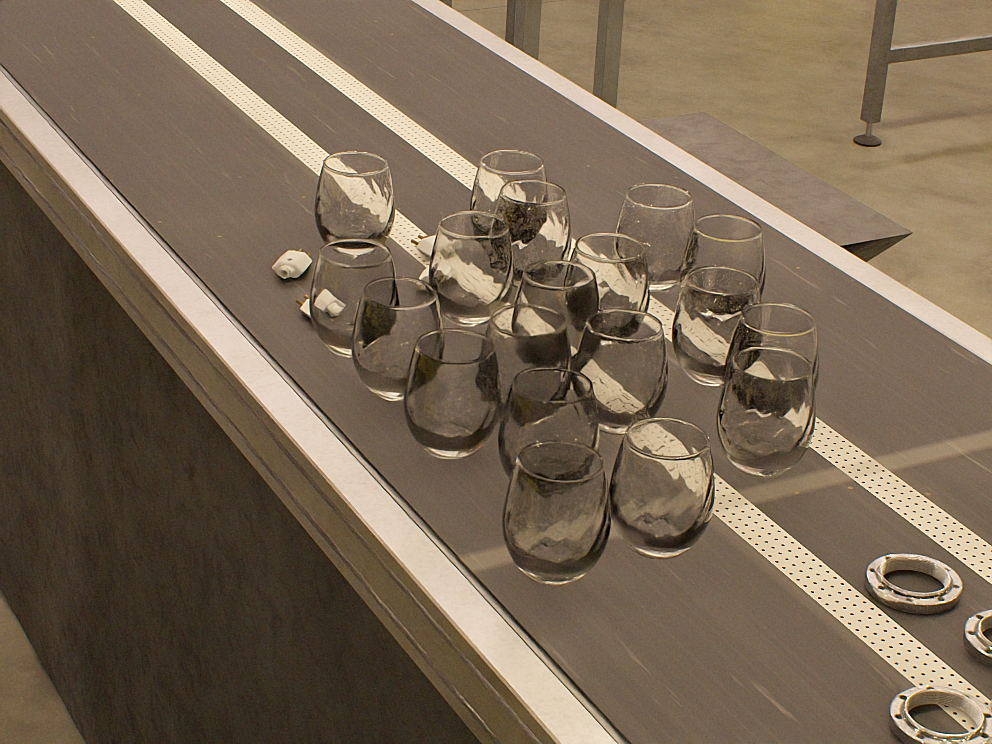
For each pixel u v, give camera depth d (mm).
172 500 2314
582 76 5811
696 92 5731
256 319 2053
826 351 2048
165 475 2322
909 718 1472
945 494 1796
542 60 5927
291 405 1896
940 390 1981
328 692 1957
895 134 5492
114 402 2462
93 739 2869
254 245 2221
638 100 5645
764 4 6561
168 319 2108
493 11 6348
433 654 1630
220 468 2136
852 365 2022
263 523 2042
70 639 2888
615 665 1537
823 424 1905
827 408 1935
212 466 2159
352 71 2773
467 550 1675
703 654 1555
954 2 6687
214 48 2835
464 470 1794
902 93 5810
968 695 1507
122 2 3010
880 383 1989
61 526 2818
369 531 1707
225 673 2248
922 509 1771
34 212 2648
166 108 2604
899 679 1538
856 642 1580
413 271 2178
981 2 6702
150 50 2813
